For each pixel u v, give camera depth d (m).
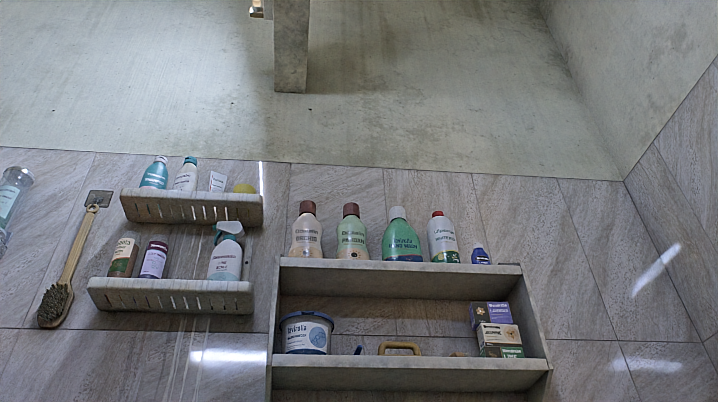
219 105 1.843
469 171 1.767
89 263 1.367
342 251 1.360
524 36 2.387
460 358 1.152
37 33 1.992
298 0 1.652
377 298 1.396
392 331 1.338
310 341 1.155
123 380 1.184
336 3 2.390
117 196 1.519
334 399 1.209
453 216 1.616
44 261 1.356
